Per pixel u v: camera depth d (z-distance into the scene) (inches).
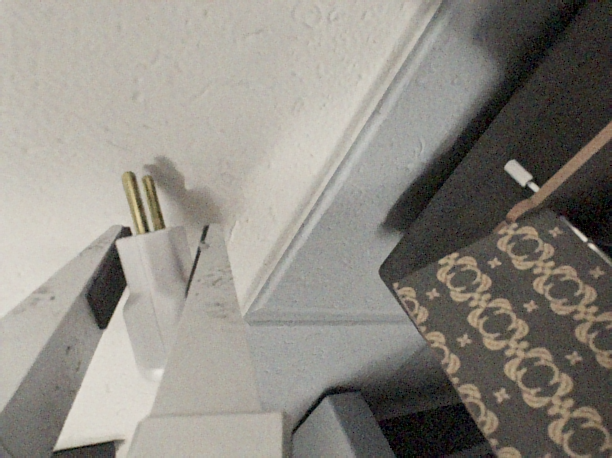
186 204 6.47
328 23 5.55
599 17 5.87
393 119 7.15
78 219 5.86
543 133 6.07
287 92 5.95
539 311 3.97
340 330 11.30
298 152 6.74
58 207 5.63
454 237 6.94
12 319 3.93
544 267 4.19
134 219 4.79
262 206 7.17
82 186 5.58
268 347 10.29
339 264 9.27
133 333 4.63
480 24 6.62
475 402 3.68
